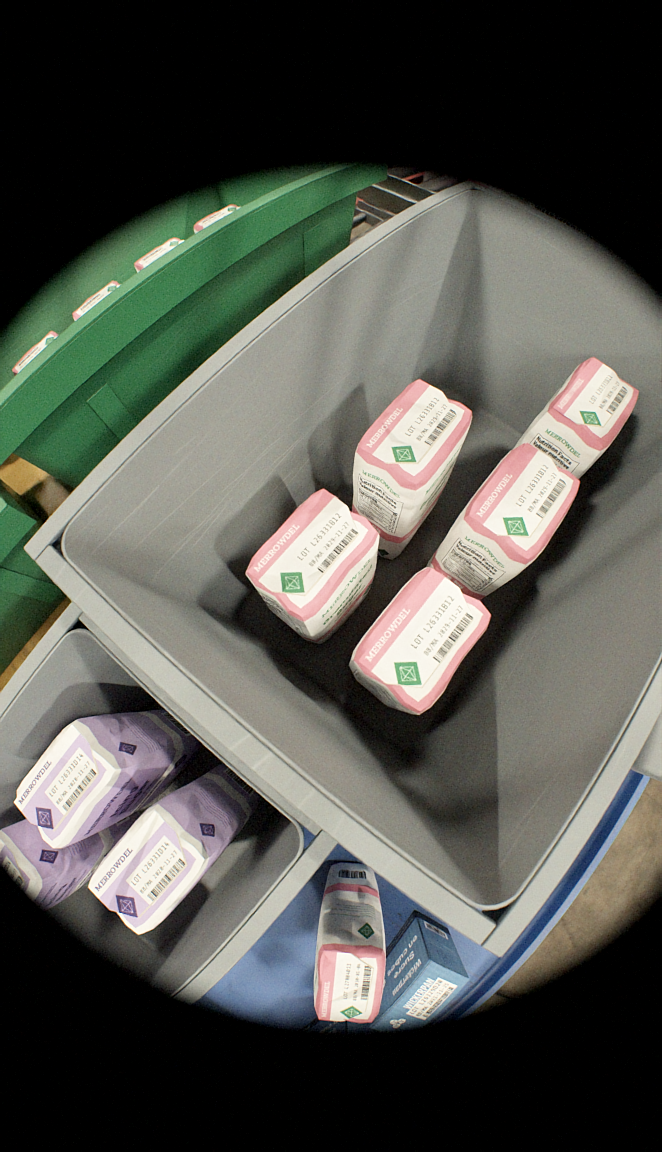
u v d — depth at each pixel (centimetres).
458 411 35.5
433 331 49.5
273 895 26.0
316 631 37.4
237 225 32.6
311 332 31.8
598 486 54.2
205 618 38.1
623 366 40.8
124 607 23.6
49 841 27.3
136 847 27.3
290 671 44.9
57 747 29.1
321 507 33.2
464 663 51.1
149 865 27.0
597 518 46.6
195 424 28.2
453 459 38.8
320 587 31.6
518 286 41.5
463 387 59.1
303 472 45.4
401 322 42.0
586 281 35.9
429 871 19.5
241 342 27.6
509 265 40.0
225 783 39.8
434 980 33.5
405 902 44.5
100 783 28.5
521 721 31.6
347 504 56.6
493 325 47.8
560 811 20.8
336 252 49.2
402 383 52.0
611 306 36.3
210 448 31.1
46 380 29.3
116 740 32.1
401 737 49.0
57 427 35.3
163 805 29.1
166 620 27.9
